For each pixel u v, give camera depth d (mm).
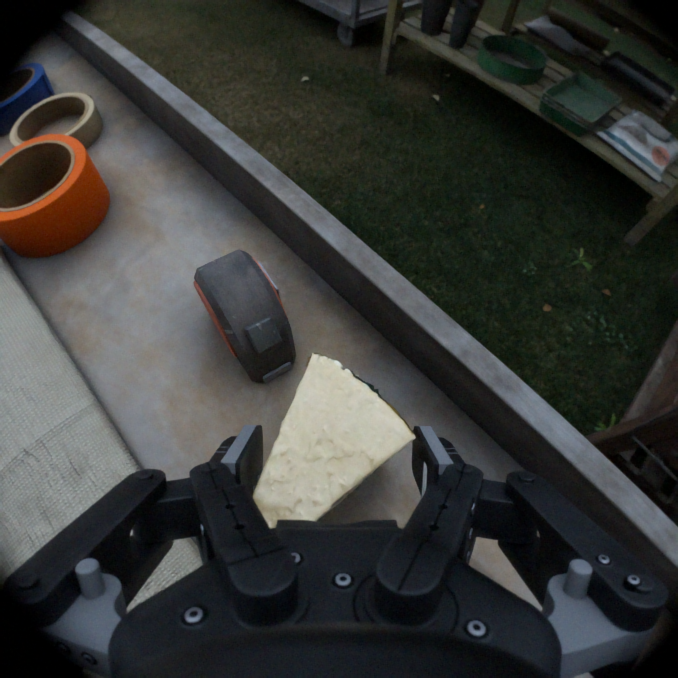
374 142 1573
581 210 1511
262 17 2026
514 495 109
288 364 254
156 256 295
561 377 1167
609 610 68
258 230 315
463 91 1817
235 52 1818
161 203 320
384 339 280
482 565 218
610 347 1220
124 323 267
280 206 272
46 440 214
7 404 216
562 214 1489
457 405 262
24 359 232
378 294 245
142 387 248
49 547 74
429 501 94
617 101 1378
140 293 279
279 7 2098
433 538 79
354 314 287
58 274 280
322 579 74
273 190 269
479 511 113
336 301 291
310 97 1678
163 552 107
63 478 207
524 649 57
